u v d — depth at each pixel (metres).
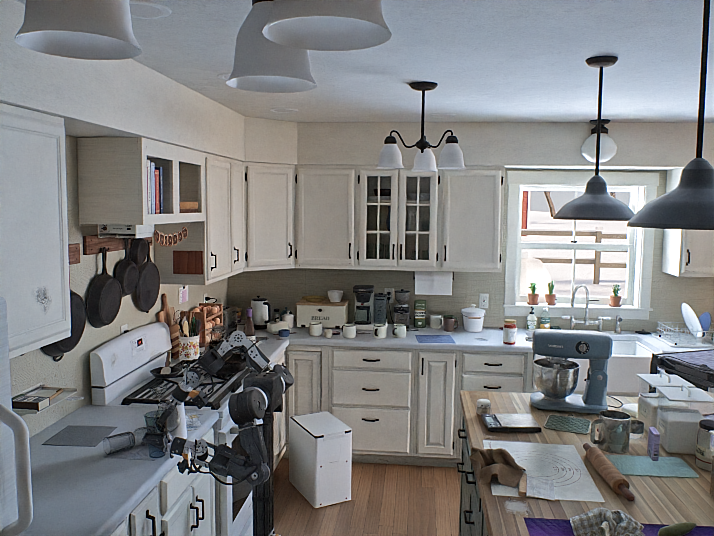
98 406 2.799
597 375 2.821
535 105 3.572
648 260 4.572
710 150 4.161
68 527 1.748
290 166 4.459
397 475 4.203
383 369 4.248
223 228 3.790
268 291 4.905
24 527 1.087
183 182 3.473
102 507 1.869
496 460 2.162
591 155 4.105
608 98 3.302
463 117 4.102
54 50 0.742
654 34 2.066
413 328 4.678
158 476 2.118
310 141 4.429
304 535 3.421
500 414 2.720
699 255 4.243
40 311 1.953
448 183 4.364
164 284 3.696
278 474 4.196
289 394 4.337
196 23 2.013
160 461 2.213
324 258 4.509
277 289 4.896
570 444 2.452
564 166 4.314
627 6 1.783
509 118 4.118
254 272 4.901
